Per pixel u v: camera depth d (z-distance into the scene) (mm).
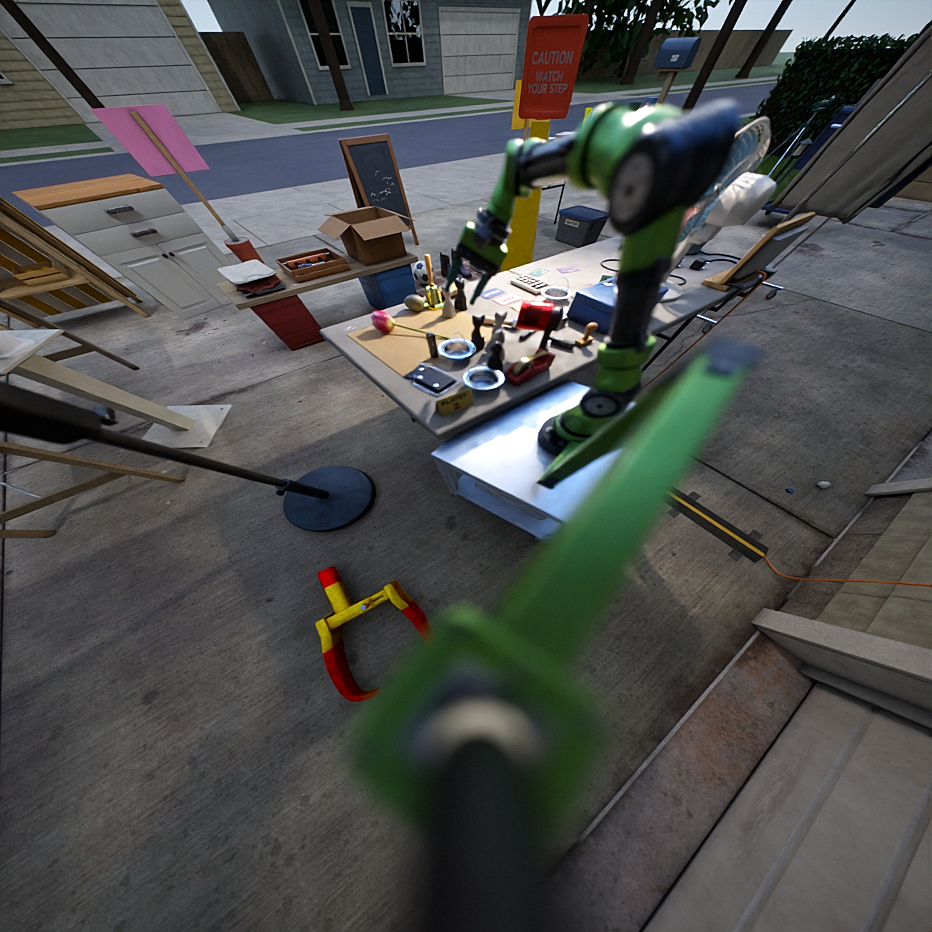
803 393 1565
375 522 1174
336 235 1487
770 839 629
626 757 775
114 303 2260
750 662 890
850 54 3843
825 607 868
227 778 764
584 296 717
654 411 137
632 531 95
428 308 844
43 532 1137
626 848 687
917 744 632
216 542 1136
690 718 818
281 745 799
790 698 840
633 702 840
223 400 1604
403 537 1136
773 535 1118
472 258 454
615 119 222
